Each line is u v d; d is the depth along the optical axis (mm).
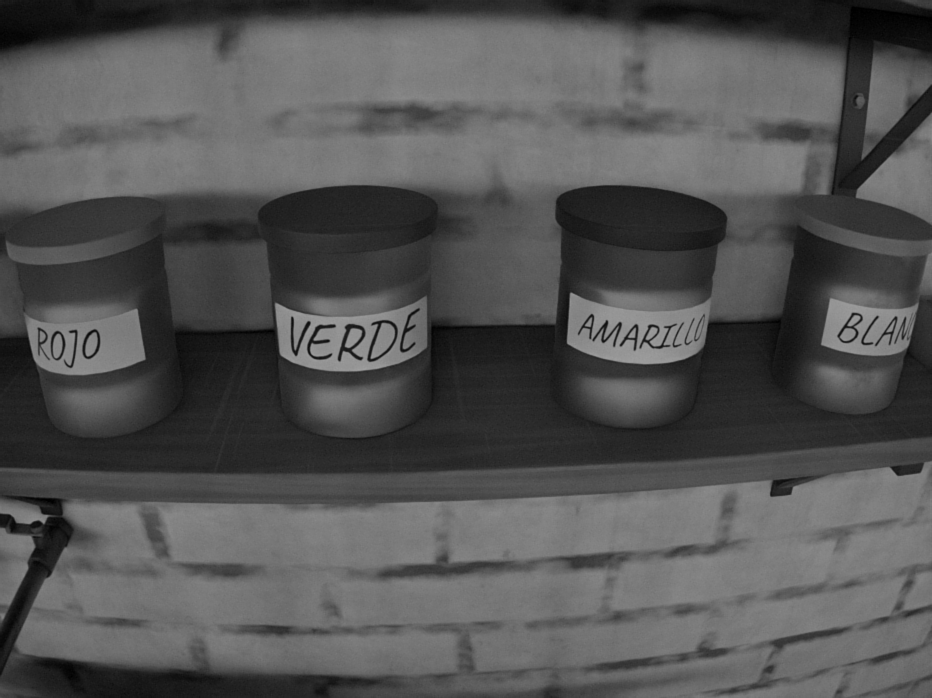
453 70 538
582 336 472
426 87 542
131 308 437
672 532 738
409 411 478
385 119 556
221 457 445
